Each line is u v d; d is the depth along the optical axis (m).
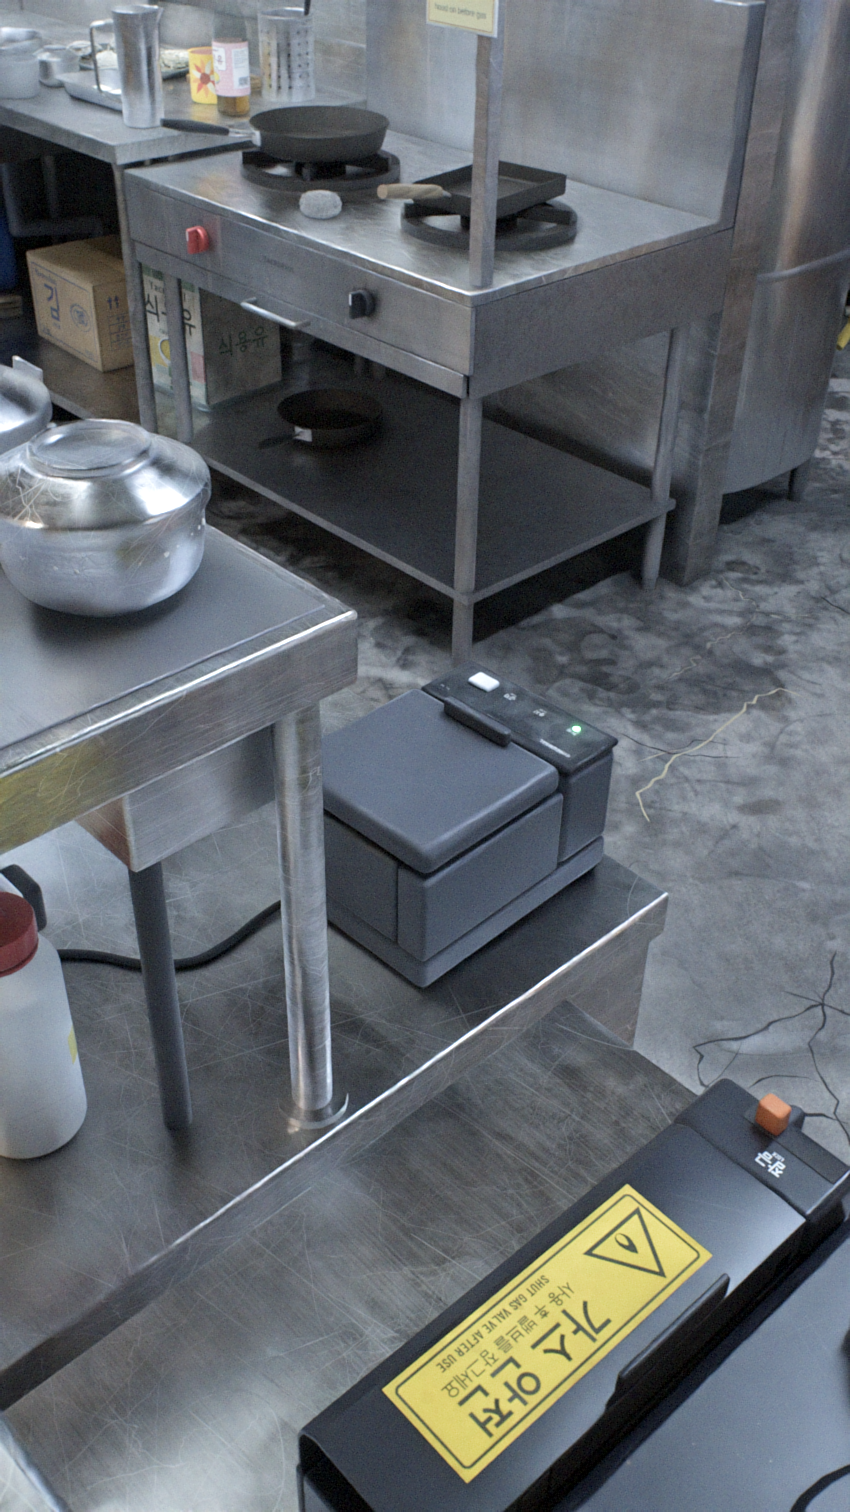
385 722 0.987
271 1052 0.903
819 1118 1.933
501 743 0.964
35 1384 0.752
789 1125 0.689
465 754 0.958
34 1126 0.815
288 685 0.662
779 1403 0.594
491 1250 0.732
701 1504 0.559
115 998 0.939
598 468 3.093
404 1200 0.756
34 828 0.593
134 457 0.627
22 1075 0.788
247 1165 0.833
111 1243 0.788
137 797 0.676
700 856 2.377
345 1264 0.724
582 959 0.980
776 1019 2.079
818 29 2.624
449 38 2.917
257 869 1.046
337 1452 0.549
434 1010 0.935
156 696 0.612
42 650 0.636
